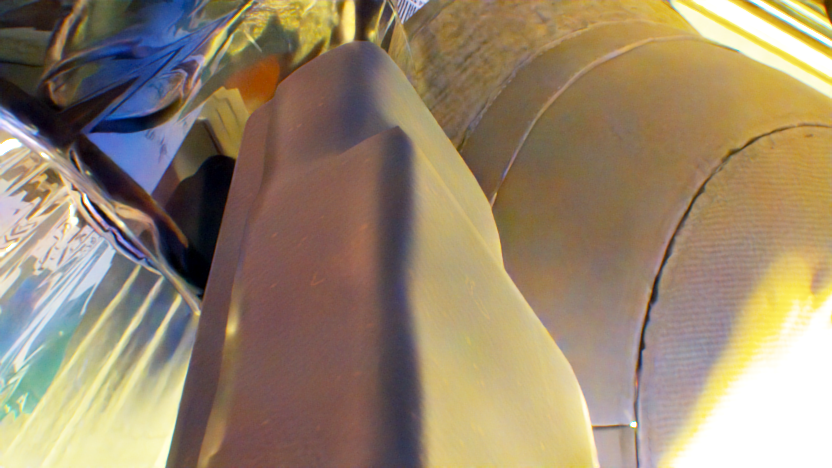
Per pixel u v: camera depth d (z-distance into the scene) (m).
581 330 0.388
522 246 0.405
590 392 0.385
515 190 0.414
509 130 0.426
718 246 0.388
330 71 0.105
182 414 0.073
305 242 0.079
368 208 0.078
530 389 0.080
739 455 0.387
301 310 0.073
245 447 0.064
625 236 0.389
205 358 0.077
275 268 0.079
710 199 0.391
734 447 0.386
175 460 0.070
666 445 0.382
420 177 0.083
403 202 0.078
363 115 0.098
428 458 0.058
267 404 0.066
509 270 0.405
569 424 0.084
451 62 0.454
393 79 0.108
